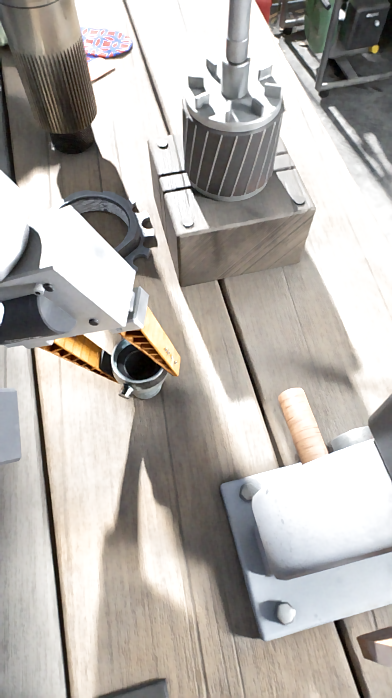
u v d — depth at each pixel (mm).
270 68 383
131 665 335
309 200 434
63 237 252
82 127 539
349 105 1815
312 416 360
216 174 405
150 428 414
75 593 356
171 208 429
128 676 332
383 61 1938
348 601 341
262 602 340
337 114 1792
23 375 438
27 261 256
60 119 519
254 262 476
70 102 506
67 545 371
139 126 597
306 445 348
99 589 357
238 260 467
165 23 699
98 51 660
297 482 217
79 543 371
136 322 304
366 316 467
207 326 462
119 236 515
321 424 416
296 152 575
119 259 296
